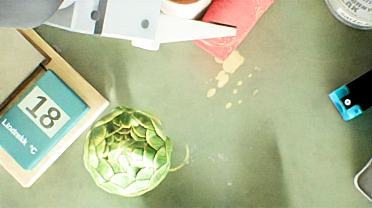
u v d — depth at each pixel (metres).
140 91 0.796
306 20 0.807
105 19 0.353
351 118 0.760
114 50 0.803
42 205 0.779
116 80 0.798
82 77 0.779
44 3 0.299
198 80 0.798
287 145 0.786
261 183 0.780
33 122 0.742
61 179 0.783
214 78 0.798
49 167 0.785
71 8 0.336
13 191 0.781
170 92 0.796
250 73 0.798
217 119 0.791
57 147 0.766
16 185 0.782
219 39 0.750
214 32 0.463
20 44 0.773
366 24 0.780
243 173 0.782
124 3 0.361
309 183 0.780
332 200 0.777
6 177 0.783
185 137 0.788
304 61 0.800
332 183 0.780
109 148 0.635
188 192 0.780
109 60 0.802
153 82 0.798
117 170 0.645
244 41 0.804
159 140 0.663
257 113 0.792
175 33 0.424
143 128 0.650
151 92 0.796
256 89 0.796
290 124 0.790
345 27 0.805
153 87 0.797
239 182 0.781
